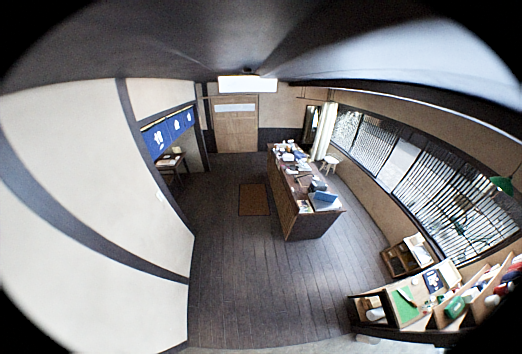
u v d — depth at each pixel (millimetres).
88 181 587
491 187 624
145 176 1160
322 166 3693
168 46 312
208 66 849
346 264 1789
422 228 1464
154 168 1299
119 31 121
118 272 635
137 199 1029
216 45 379
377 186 2383
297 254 1986
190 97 2139
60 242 355
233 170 3797
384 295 895
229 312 1259
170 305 989
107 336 246
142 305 669
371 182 2533
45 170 336
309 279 1646
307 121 4015
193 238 2142
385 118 1944
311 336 945
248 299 1424
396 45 78
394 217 1977
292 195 1686
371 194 2541
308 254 1977
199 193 3067
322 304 1320
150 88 1046
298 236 2061
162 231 1327
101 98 573
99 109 588
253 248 2078
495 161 556
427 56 72
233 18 173
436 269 881
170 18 132
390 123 1905
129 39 178
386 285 1312
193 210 2675
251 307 1330
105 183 716
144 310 654
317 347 794
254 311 1283
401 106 1570
